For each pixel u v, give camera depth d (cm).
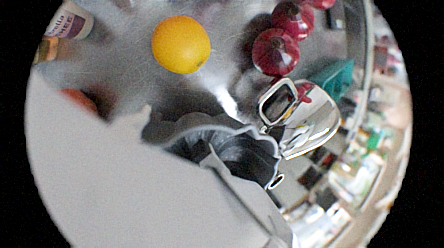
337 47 25.9
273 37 11.8
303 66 23.0
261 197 9.2
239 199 5.2
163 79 14.8
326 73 22.7
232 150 24.7
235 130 10.4
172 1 10.5
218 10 13.0
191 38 8.6
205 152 10.3
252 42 16.8
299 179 169.9
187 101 17.4
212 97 18.6
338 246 119.6
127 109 14.4
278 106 17.7
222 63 16.8
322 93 12.9
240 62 17.7
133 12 9.4
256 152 20.5
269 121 17.7
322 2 11.3
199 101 18.1
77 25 5.2
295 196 133.4
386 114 232.7
